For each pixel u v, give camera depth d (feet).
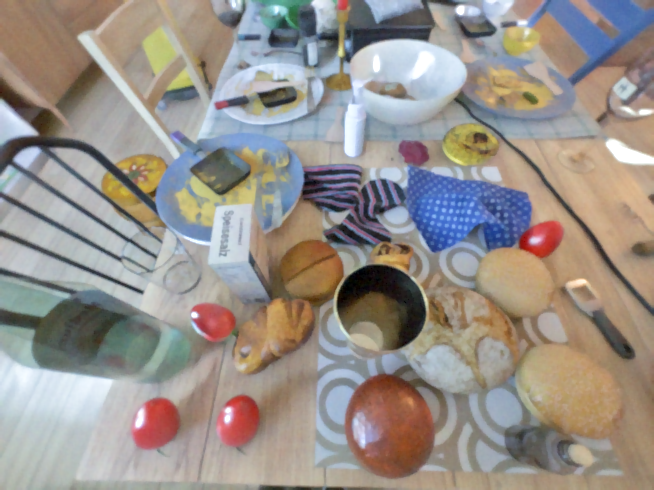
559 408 1.023
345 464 1.081
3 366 3.633
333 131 2.079
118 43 2.674
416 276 1.479
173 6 9.445
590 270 1.475
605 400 1.020
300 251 1.387
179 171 1.769
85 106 6.580
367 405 1.035
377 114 1.900
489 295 1.298
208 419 1.171
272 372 1.258
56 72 5.528
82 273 4.305
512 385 1.206
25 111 6.222
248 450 1.113
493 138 1.875
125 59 2.764
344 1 1.934
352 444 1.018
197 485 2.967
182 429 1.155
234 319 1.285
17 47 4.851
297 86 2.376
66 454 3.134
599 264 1.491
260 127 2.144
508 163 1.891
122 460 1.107
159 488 2.962
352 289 1.039
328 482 1.056
